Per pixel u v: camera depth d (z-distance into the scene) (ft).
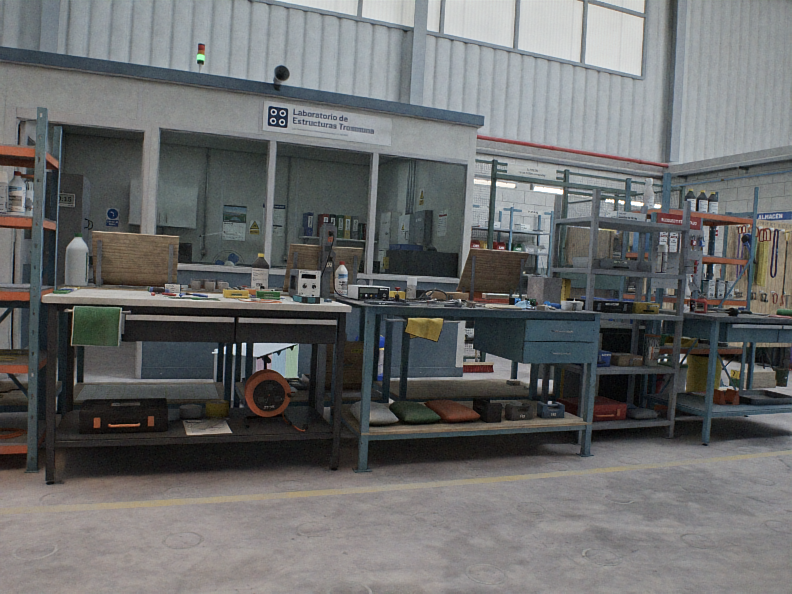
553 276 13.844
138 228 25.436
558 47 32.575
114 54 25.068
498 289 14.380
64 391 10.885
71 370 10.507
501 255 13.839
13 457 9.831
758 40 37.580
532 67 31.915
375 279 19.090
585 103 33.290
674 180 34.220
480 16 30.881
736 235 21.160
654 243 14.752
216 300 9.561
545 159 32.112
